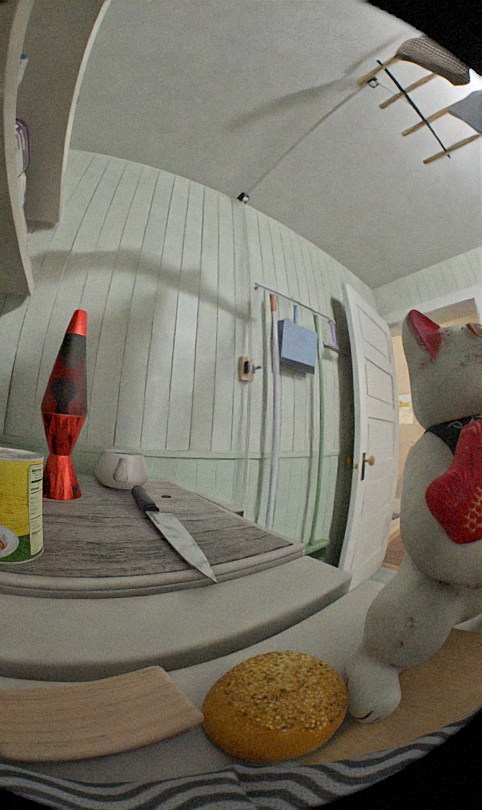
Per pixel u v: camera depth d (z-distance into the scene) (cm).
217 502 49.5
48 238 76.1
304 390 117.5
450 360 9.1
